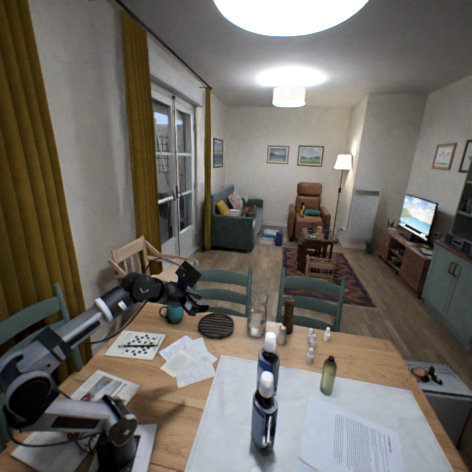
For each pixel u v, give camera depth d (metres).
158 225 2.390
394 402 0.855
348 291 3.098
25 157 1.165
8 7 1.038
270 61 2.791
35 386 0.420
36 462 0.646
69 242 1.429
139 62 1.887
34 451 0.669
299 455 0.682
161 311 1.293
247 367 0.971
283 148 5.444
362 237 4.490
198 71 3.232
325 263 3.306
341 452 0.701
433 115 3.624
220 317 1.243
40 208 1.243
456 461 0.693
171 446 0.700
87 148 1.722
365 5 1.717
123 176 2.135
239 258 3.966
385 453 0.704
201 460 0.670
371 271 3.701
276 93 3.339
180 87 2.802
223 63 2.913
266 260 3.934
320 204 5.623
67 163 1.574
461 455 1.400
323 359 1.027
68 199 1.604
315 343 1.072
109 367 0.946
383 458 0.692
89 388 0.853
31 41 1.128
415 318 2.622
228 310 1.530
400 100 3.901
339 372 0.968
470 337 2.141
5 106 1.049
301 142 5.352
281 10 0.675
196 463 0.663
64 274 1.418
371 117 4.039
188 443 0.709
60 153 1.519
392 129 4.027
